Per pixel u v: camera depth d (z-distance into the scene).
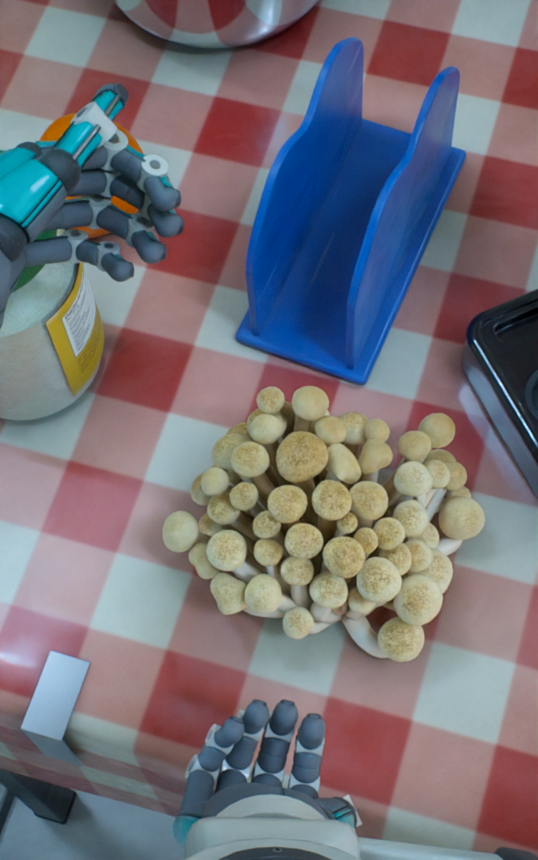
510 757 0.550
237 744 0.484
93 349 0.607
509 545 0.589
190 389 0.628
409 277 0.643
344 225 0.656
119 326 0.644
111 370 0.634
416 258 0.647
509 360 0.597
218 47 0.700
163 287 0.652
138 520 0.601
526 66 0.701
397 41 0.711
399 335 0.636
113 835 1.275
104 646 0.577
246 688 0.567
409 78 0.700
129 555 0.594
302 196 0.618
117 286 0.654
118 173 0.476
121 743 0.561
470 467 0.606
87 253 0.486
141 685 0.569
